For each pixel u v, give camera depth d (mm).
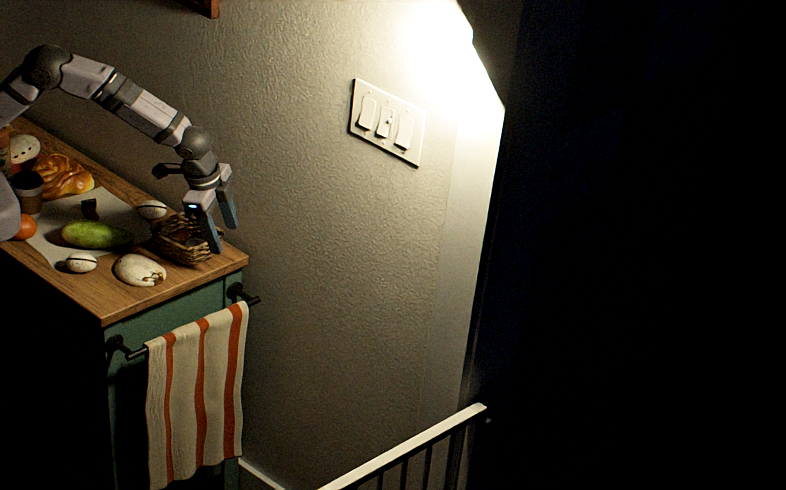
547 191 2644
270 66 2730
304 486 3306
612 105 2916
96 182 3132
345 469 3172
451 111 2497
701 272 4729
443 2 2398
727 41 3157
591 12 2671
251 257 3033
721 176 5298
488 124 2430
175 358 2900
